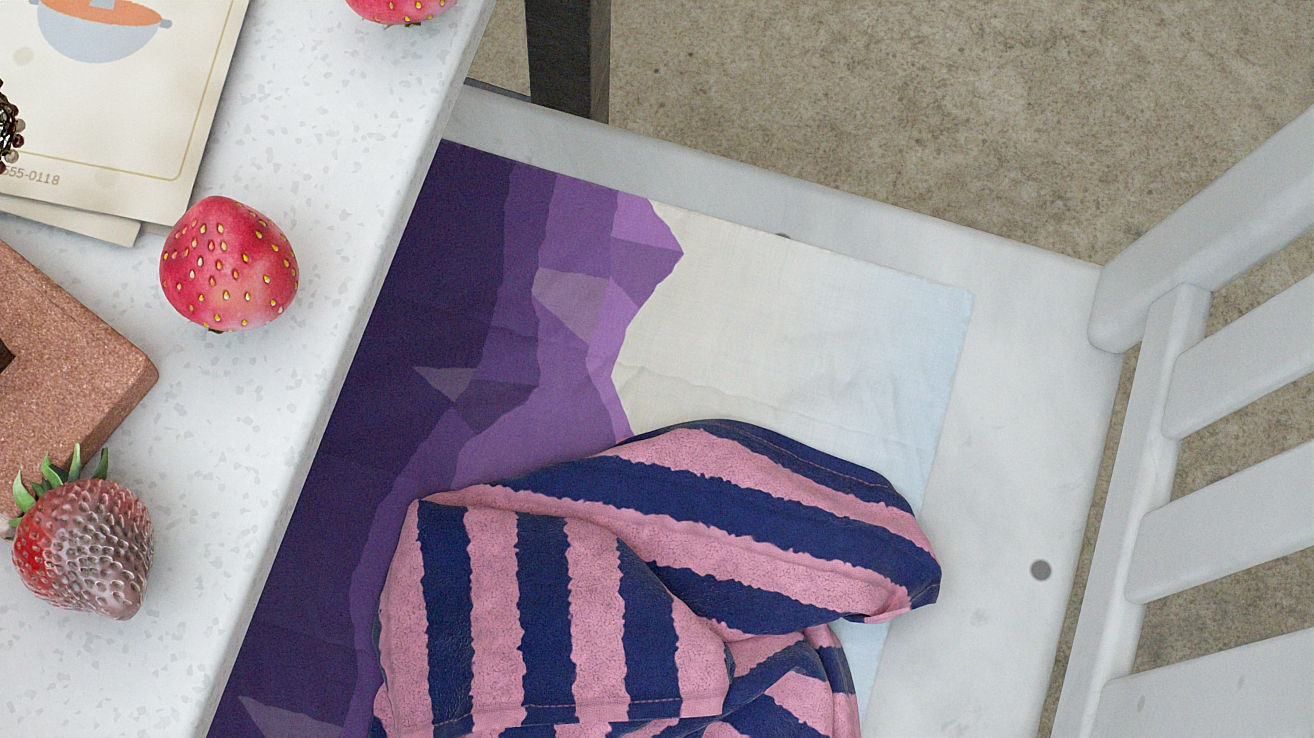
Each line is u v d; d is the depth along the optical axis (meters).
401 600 0.845
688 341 0.906
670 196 0.928
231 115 0.597
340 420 0.889
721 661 0.820
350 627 0.861
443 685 0.823
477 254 0.915
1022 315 0.916
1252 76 1.447
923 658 0.867
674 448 0.866
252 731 0.846
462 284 0.910
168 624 0.550
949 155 1.418
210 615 0.551
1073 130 1.428
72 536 0.520
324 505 0.877
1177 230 0.832
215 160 0.592
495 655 0.817
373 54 0.605
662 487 0.862
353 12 0.609
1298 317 0.692
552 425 0.892
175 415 0.568
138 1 0.601
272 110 0.598
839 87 1.432
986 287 0.919
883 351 0.907
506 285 0.911
